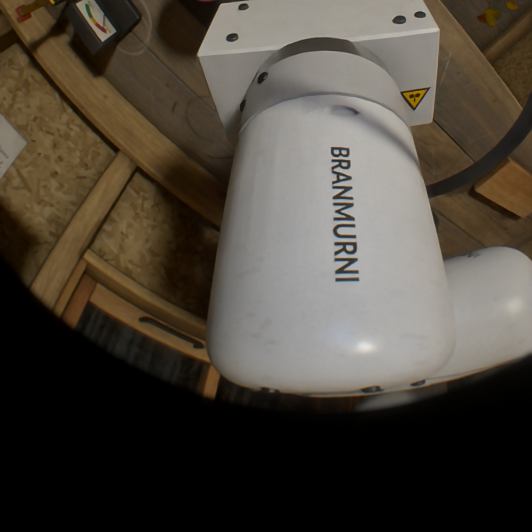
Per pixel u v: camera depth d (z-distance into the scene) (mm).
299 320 58
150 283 416
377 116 127
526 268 107
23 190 354
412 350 52
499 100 538
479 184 585
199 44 538
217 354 56
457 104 543
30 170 390
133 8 515
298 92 135
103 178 453
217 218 555
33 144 428
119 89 580
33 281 232
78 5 459
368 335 54
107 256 397
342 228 82
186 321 348
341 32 180
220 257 88
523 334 80
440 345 55
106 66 567
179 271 479
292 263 73
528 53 1251
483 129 557
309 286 67
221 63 179
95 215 392
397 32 174
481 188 580
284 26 191
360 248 77
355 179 98
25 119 443
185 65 551
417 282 71
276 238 82
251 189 102
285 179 100
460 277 114
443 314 65
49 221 357
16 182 351
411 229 87
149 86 571
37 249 301
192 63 549
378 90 143
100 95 543
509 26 1373
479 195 609
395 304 63
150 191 572
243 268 76
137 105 587
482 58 516
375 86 144
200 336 373
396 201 95
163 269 459
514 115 546
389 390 84
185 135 598
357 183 97
